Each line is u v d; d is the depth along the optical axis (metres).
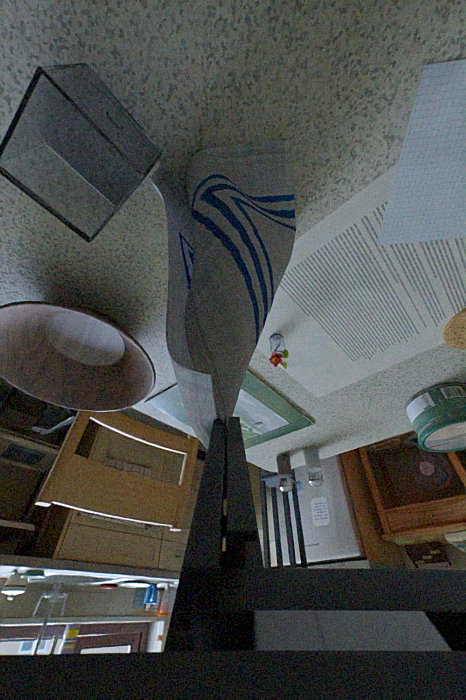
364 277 0.361
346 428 0.645
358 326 0.421
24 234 0.316
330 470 1.734
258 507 1.974
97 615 1.780
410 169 0.273
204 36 0.211
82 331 0.406
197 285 0.174
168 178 0.276
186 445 0.956
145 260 0.341
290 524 1.440
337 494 1.633
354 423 0.629
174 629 0.075
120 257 0.337
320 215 0.305
